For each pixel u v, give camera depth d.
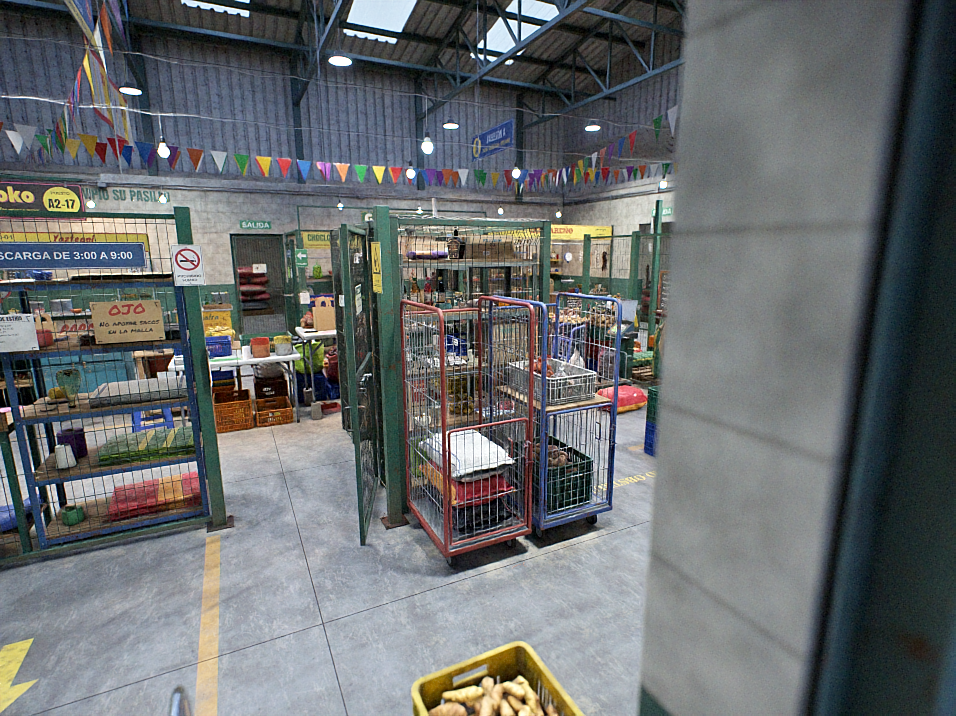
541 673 1.391
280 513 3.543
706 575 0.574
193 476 3.675
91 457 3.266
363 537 3.045
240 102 9.826
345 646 2.339
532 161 12.874
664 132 10.316
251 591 2.724
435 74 10.187
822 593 0.472
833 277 0.423
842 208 0.412
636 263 6.678
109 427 5.332
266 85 9.969
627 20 7.415
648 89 10.562
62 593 2.715
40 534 3.013
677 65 8.042
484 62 8.334
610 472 3.245
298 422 5.453
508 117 12.366
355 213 11.070
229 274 10.192
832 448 0.437
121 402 3.024
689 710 0.617
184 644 2.355
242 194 10.038
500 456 2.964
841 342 0.422
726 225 0.508
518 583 2.779
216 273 10.086
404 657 2.273
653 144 10.511
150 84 9.158
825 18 0.410
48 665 2.239
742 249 0.495
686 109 0.537
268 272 16.155
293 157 10.414
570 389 3.079
